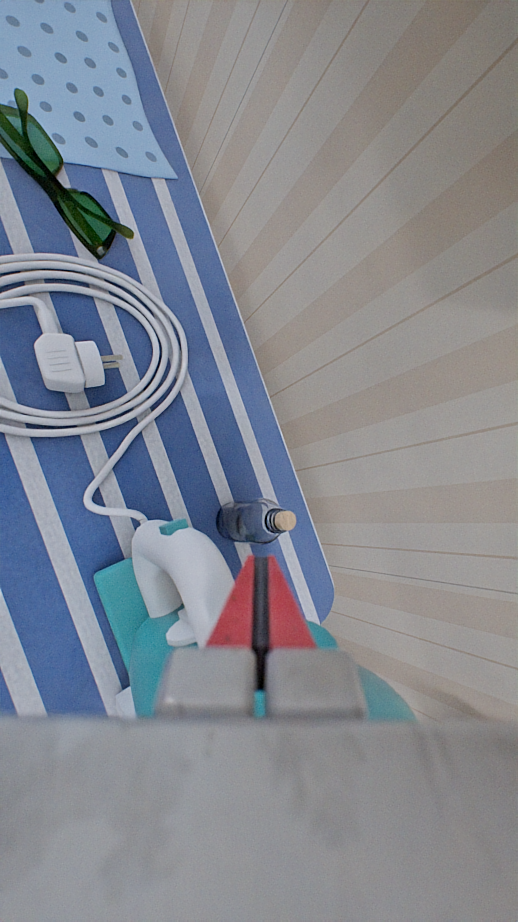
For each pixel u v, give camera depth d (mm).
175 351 351
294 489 406
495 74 209
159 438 335
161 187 378
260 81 342
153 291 355
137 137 370
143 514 316
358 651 488
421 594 370
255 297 442
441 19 222
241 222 422
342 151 298
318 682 56
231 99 378
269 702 55
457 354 272
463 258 250
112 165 351
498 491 278
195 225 393
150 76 393
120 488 310
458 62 221
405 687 433
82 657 276
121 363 327
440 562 340
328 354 375
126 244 348
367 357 337
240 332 401
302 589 390
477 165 229
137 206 361
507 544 284
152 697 206
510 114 209
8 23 322
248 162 385
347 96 281
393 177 271
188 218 390
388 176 274
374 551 406
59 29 346
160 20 432
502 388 255
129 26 390
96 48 363
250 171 387
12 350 285
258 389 402
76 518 289
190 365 363
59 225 318
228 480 365
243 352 399
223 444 368
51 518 280
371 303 317
